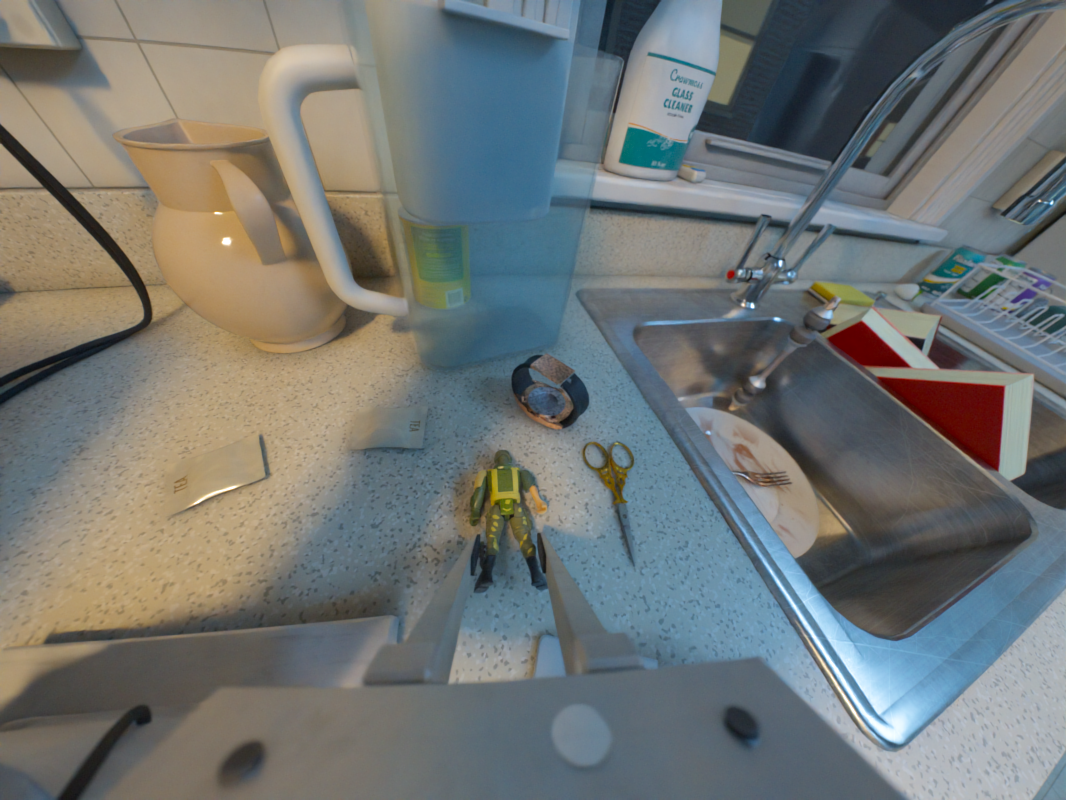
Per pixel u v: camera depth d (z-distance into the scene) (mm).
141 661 126
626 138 349
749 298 482
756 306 488
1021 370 512
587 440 268
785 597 197
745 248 417
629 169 372
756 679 64
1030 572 234
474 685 63
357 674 137
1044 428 445
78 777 61
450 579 124
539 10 258
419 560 187
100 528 170
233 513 188
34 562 153
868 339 442
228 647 135
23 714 109
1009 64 448
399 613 168
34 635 134
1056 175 212
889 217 572
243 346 286
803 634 184
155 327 287
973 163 522
